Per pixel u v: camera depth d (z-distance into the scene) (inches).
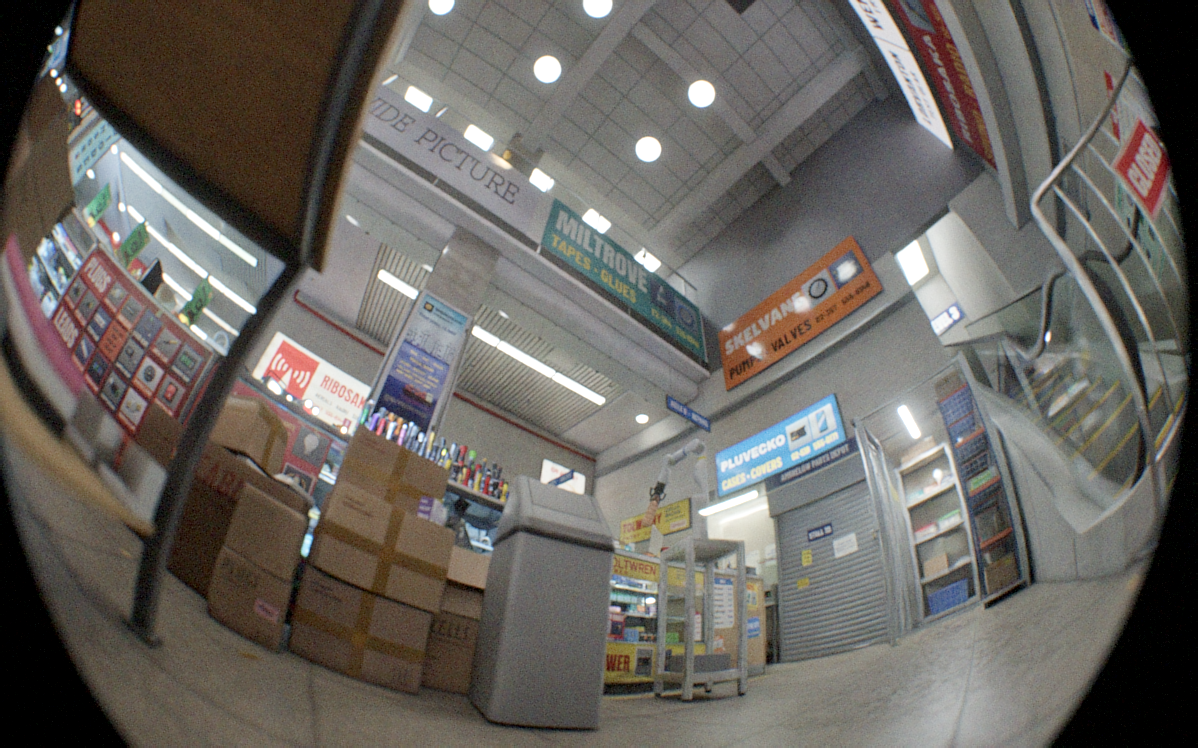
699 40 256.83
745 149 305.56
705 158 331.20
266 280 260.19
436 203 218.95
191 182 20.63
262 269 251.37
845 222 247.36
